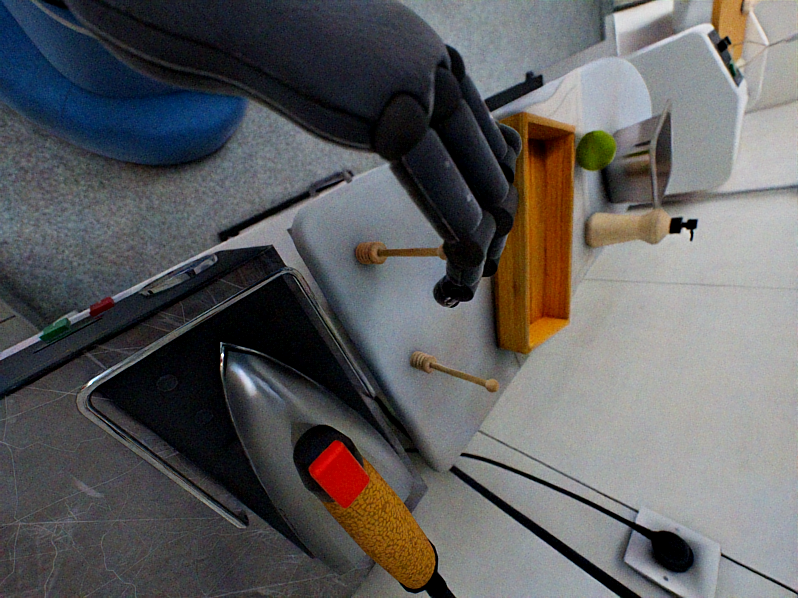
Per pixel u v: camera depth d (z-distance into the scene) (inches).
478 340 17.17
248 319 9.21
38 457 6.87
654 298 29.48
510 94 64.62
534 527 14.87
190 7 2.96
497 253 5.65
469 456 21.53
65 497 7.24
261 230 17.68
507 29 70.70
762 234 31.16
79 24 17.56
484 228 4.39
